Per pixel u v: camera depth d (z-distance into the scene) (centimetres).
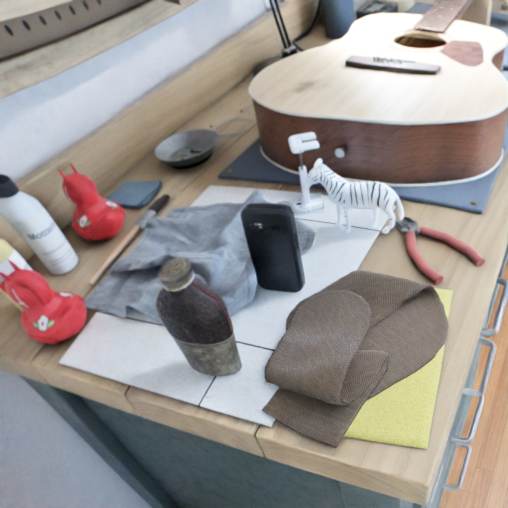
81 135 62.3
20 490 68.6
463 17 95.4
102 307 51.4
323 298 50.9
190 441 65.7
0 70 49.5
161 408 45.6
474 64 65.8
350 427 44.3
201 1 76.2
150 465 83.9
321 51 67.8
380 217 59.5
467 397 110.4
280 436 44.0
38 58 52.1
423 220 59.8
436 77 62.3
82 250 57.9
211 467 72.3
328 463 44.1
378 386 46.2
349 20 97.0
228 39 80.8
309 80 61.1
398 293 50.6
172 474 83.5
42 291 44.1
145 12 62.5
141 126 67.4
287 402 45.0
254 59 87.6
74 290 53.8
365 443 43.9
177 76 71.7
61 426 74.9
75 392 50.4
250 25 85.0
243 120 76.5
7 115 54.3
